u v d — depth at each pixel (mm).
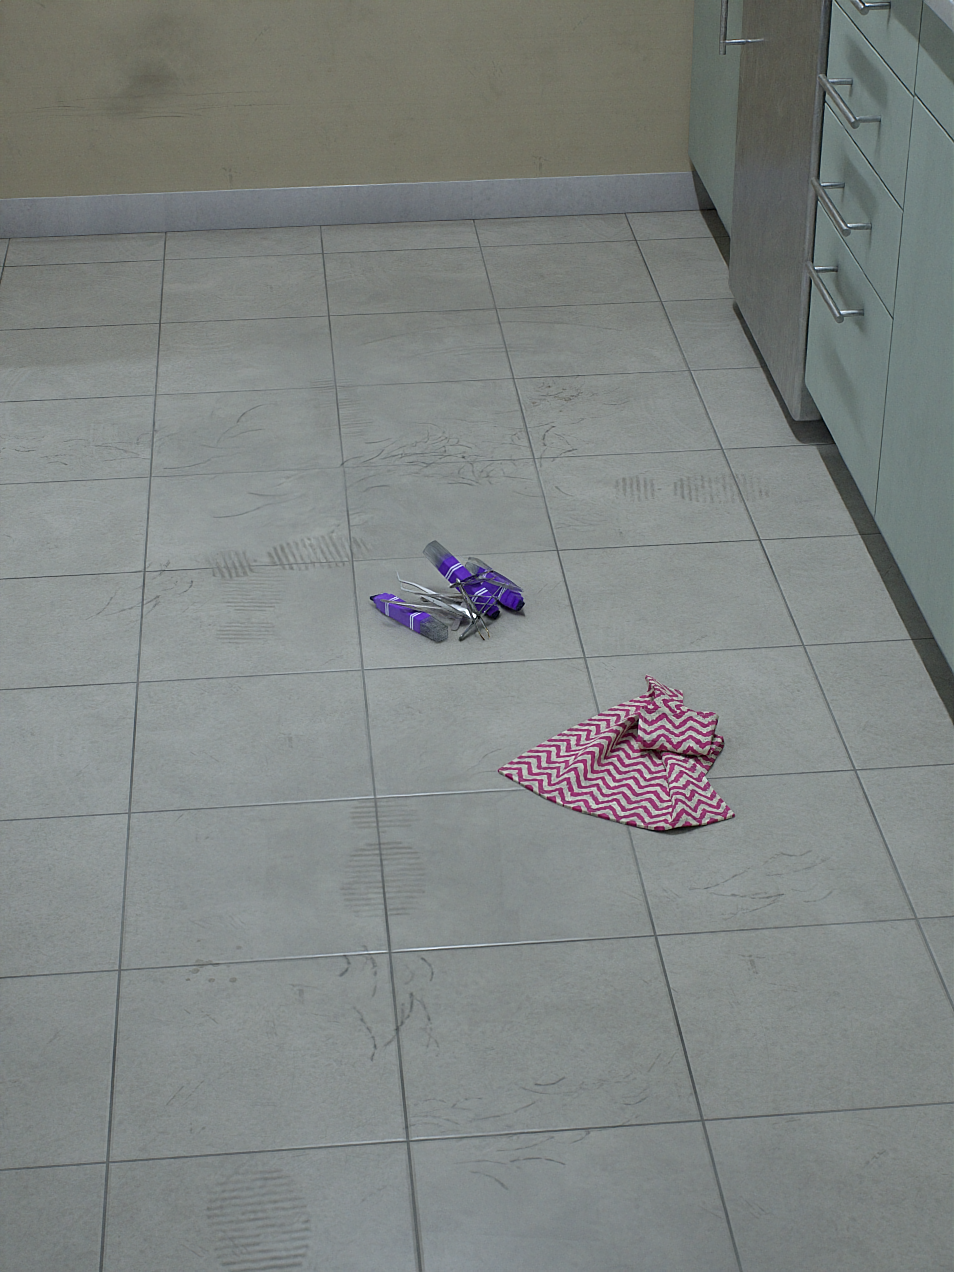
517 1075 2391
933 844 2730
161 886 2672
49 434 3698
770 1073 2390
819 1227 2204
